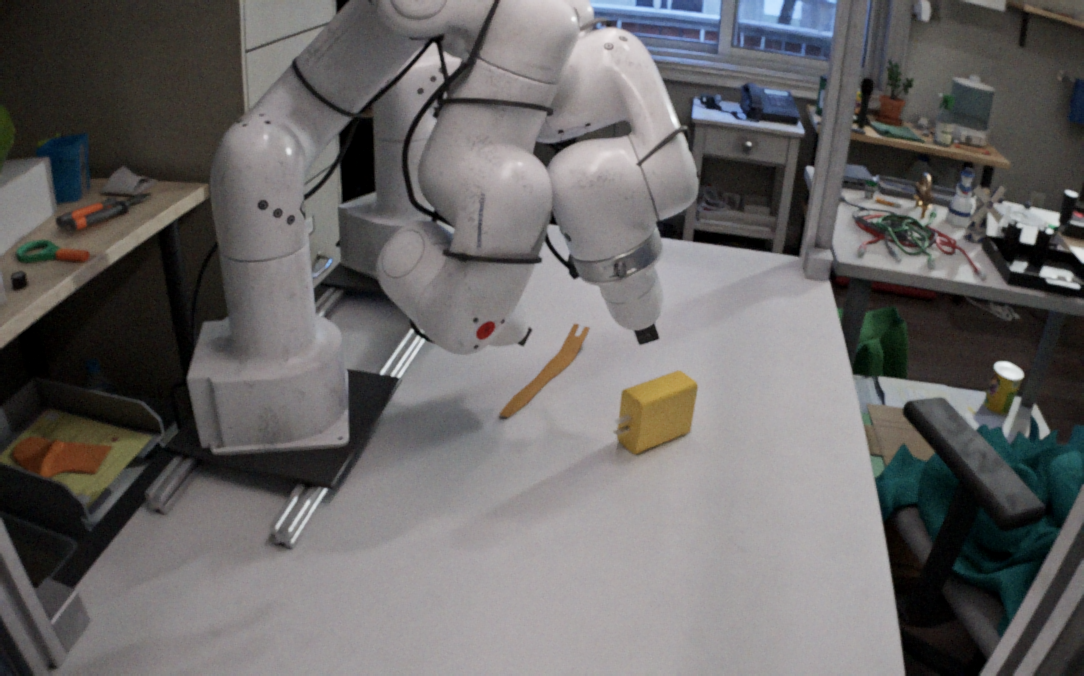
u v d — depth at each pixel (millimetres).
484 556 645
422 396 841
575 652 562
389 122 935
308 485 682
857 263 1236
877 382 1847
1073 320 2727
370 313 992
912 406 939
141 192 1292
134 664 510
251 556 623
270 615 571
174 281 1349
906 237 1310
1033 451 1068
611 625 586
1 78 1331
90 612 545
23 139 1392
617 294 690
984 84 2550
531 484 727
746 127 2605
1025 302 1198
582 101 650
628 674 545
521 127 607
